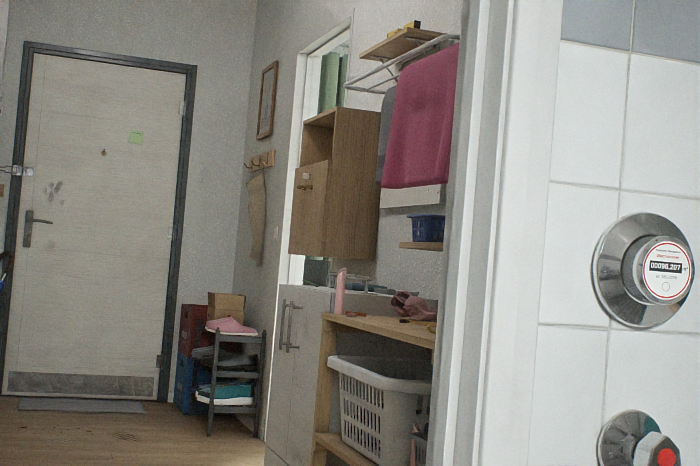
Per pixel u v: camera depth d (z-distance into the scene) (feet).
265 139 18.503
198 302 20.035
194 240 20.016
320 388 9.450
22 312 18.966
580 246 3.382
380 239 11.869
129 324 19.600
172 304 19.831
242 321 17.826
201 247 20.060
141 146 19.693
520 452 3.259
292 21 17.272
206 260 20.091
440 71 7.524
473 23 3.469
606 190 3.419
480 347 3.272
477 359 3.285
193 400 18.365
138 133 19.672
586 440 3.386
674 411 3.499
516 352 3.256
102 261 19.442
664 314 3.424
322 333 9.480
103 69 19.468
